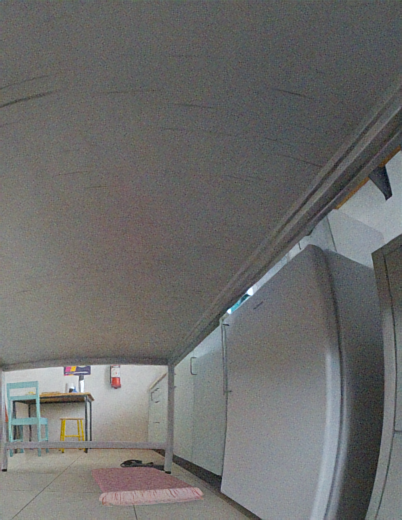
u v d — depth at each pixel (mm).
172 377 1399
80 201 265
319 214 148
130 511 864
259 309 527
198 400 1254
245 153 117
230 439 852
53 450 3194
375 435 333
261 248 300
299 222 181
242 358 695
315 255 254
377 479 233
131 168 184
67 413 3338
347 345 299
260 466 644
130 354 1339
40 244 393
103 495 967
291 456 491
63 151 154
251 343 619
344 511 390
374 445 339
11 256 425
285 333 441
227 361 813
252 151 111
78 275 541
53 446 1593
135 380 3128
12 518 796
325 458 373
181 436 1634
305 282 310
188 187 206
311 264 270
